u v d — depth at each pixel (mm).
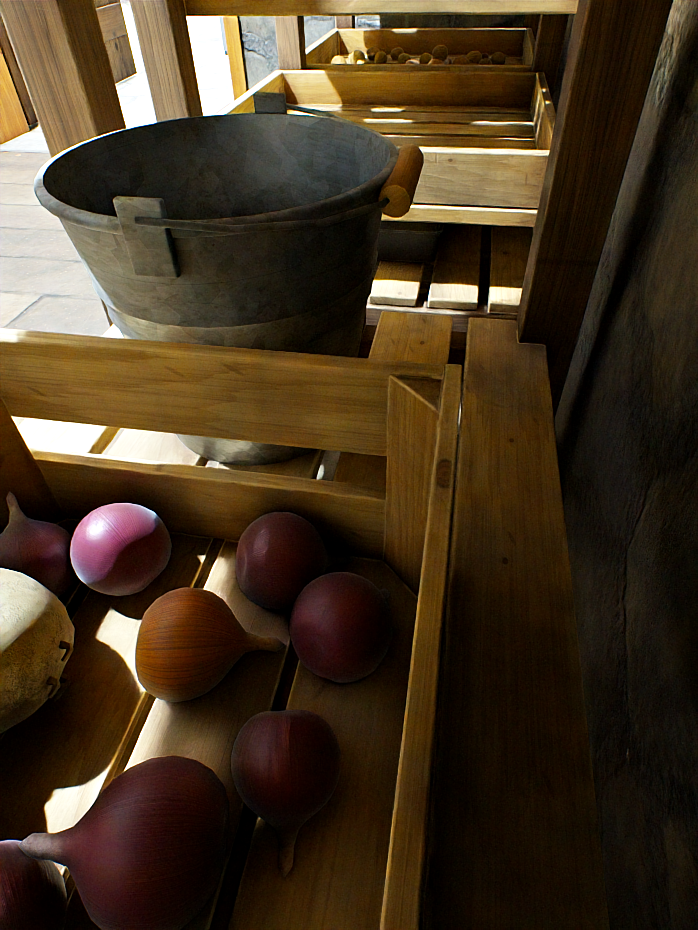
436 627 191
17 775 312
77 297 1241
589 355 680
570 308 591
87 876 232
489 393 564
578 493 659
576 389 723
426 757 161
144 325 392
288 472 490
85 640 370
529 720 336
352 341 458
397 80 1076
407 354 617
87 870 233
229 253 337
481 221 758
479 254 914
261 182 521
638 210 544
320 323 406
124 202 308
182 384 330
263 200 530
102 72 556
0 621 291
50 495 425
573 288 577
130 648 365
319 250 361
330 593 324
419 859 144
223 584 398
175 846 233
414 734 166
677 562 374
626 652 452
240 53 1706
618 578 490
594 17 434
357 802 299
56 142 571
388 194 360
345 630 313
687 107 453
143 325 393
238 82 1759
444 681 354
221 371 318
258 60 1723
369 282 446
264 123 494
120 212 312
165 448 516
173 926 234
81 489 416
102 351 324
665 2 421
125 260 350
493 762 320
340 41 1501
